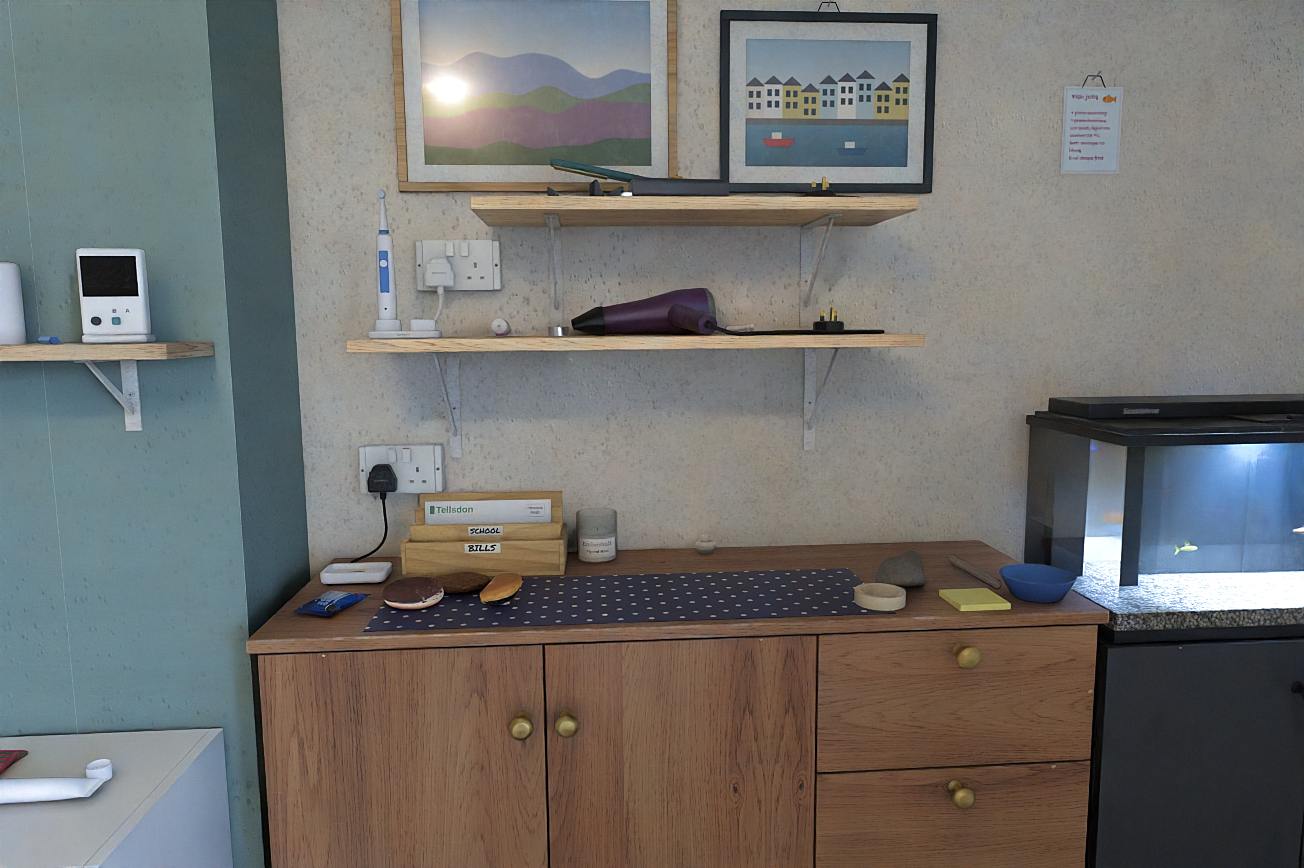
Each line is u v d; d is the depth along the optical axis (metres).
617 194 1.359
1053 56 1.610
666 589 1.393
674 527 1.665
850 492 1.682
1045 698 1.293
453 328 1.588
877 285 1.637
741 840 1.284
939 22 1.587
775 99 1.574
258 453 1.379
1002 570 1.367
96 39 1.210
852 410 1.663
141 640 1.316
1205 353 1.703
